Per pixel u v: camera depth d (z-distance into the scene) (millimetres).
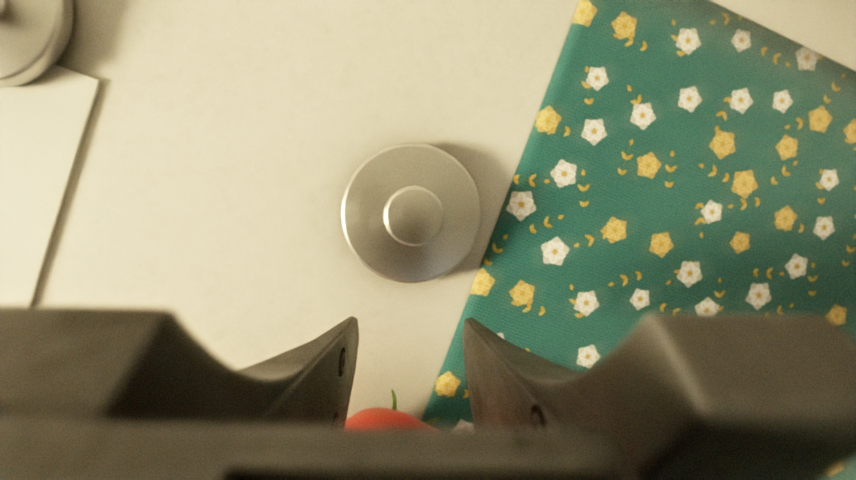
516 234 214
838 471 242
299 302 209
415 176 196
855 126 224
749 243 225
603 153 214
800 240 227
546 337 220
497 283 216
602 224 217
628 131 214
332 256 209
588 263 219
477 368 125
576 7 208
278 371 84
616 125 213
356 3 199
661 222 220
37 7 177
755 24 215
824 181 225
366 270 211
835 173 225
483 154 210
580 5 207
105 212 199
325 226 207
